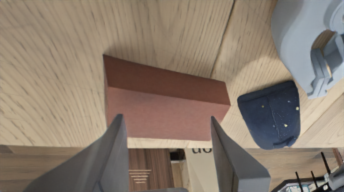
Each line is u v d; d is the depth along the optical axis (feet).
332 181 0.882
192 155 4.683
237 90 0.770
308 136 1.197
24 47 0.548
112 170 0.476
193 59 0.628
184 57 0.616
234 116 0.887
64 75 0.600
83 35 0.532
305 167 9.790
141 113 0.633
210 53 0.625
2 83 0.610
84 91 0.643
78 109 0.690
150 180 4.160
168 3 0.505
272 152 7.649
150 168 4.244
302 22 0.491
